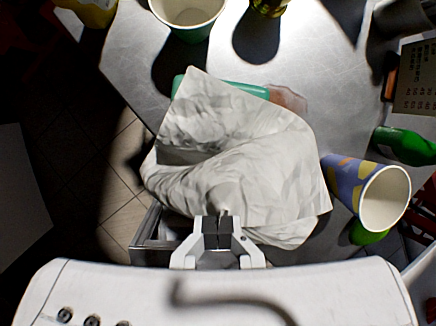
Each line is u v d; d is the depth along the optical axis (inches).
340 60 14.11
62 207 44.83
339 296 3.48
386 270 3.77
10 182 32.76
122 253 48.32
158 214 35.24
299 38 13.64
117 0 12.05
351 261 4.11
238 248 5.18
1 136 31.75
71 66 38.02
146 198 45.42
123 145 42.56
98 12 10.73
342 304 3.34
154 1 9.12
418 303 22.04
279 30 13.46
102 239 47.20
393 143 13.16
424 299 22.04
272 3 11.23
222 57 13.73
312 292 3.61
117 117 41.23
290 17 13.26
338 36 13.68
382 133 14.39
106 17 11.75
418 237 45.72
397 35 12.47
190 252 4.92
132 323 3.15
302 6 13.08
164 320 3.24
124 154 42.99
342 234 17.51
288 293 3.63
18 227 32.47
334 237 17.51
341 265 4.04
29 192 37.54
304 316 3.25
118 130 41.83
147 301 3.50
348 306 3.30
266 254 17.40
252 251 4.79
